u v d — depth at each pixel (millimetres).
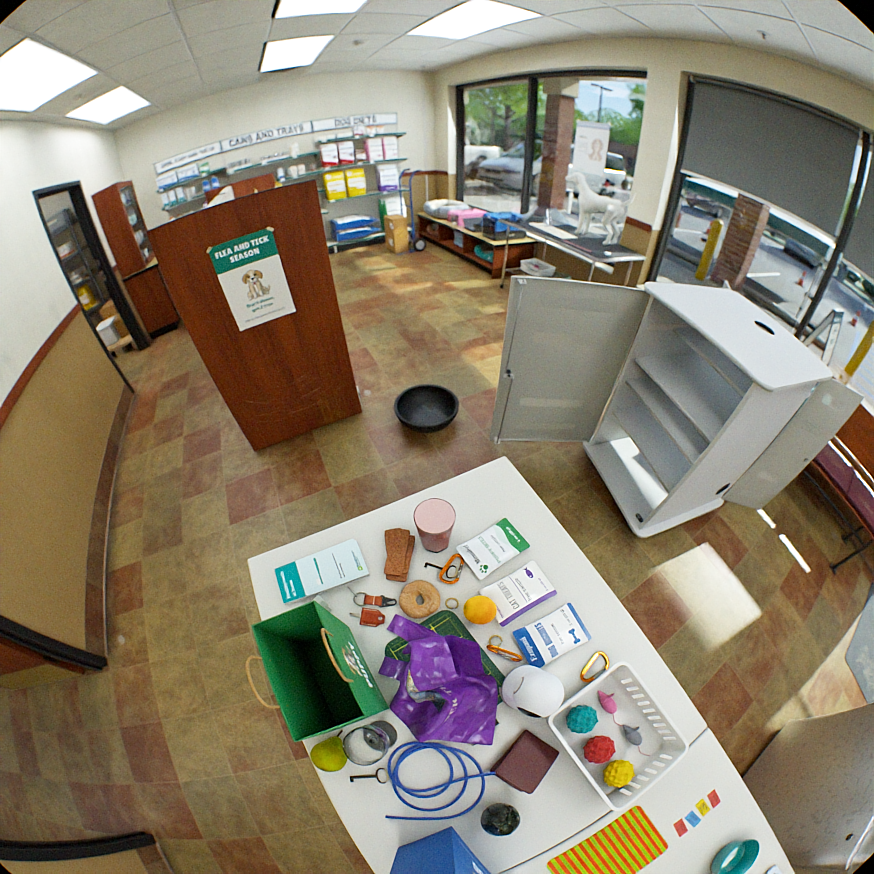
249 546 1569
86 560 1285
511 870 305
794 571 1265
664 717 443
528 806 408
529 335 1340
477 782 453
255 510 1711
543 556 778
